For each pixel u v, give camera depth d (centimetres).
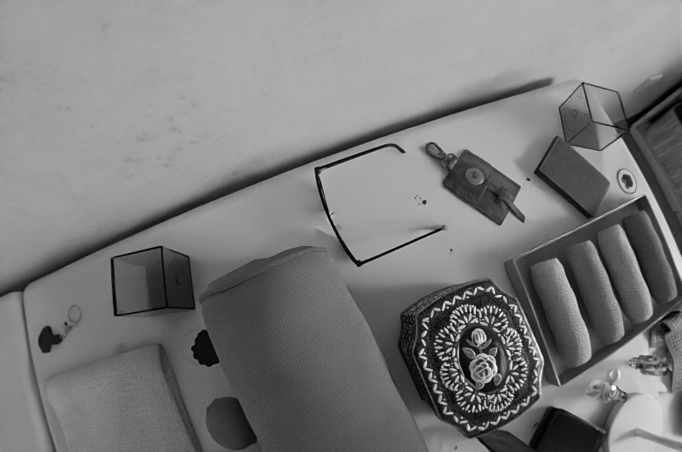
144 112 28.8
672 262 39.3
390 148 47.6
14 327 41.3
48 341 39.5
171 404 36.9
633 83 75.2
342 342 27.6
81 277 43.2
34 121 22.5
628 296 37.3
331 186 46.2
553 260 38.0
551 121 48.8
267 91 34.0
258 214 45.3
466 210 44.9
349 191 45.9
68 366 39.5
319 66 33.4
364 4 27.2
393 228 44.4
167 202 46.8
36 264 44.5
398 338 40.6
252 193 46.4
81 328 41.1
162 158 36.8
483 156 47.1
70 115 24.3
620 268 38.1
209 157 41.1
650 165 119.4
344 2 26.3
